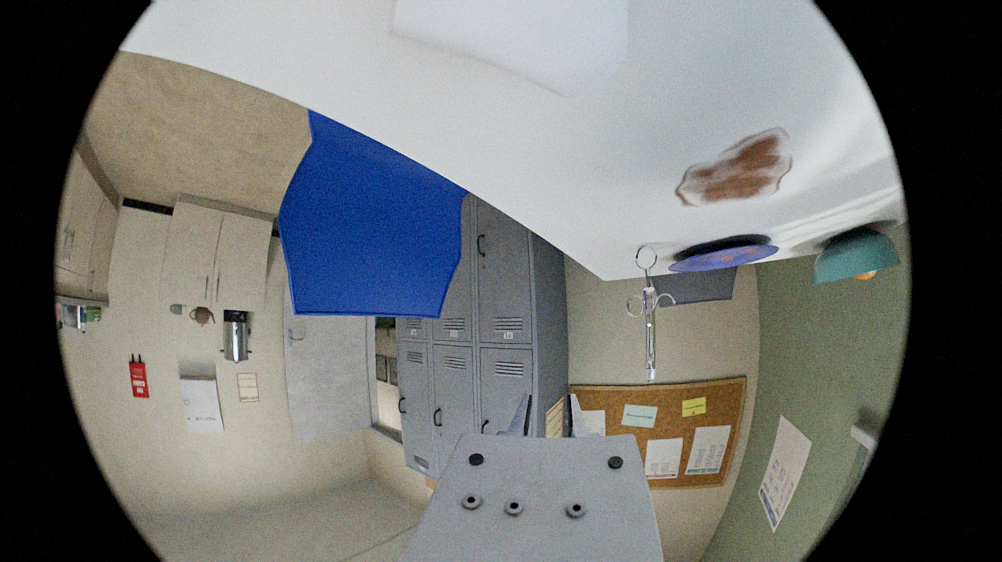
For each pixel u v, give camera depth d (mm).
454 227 634
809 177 68
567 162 118
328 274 419
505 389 1056
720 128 70
